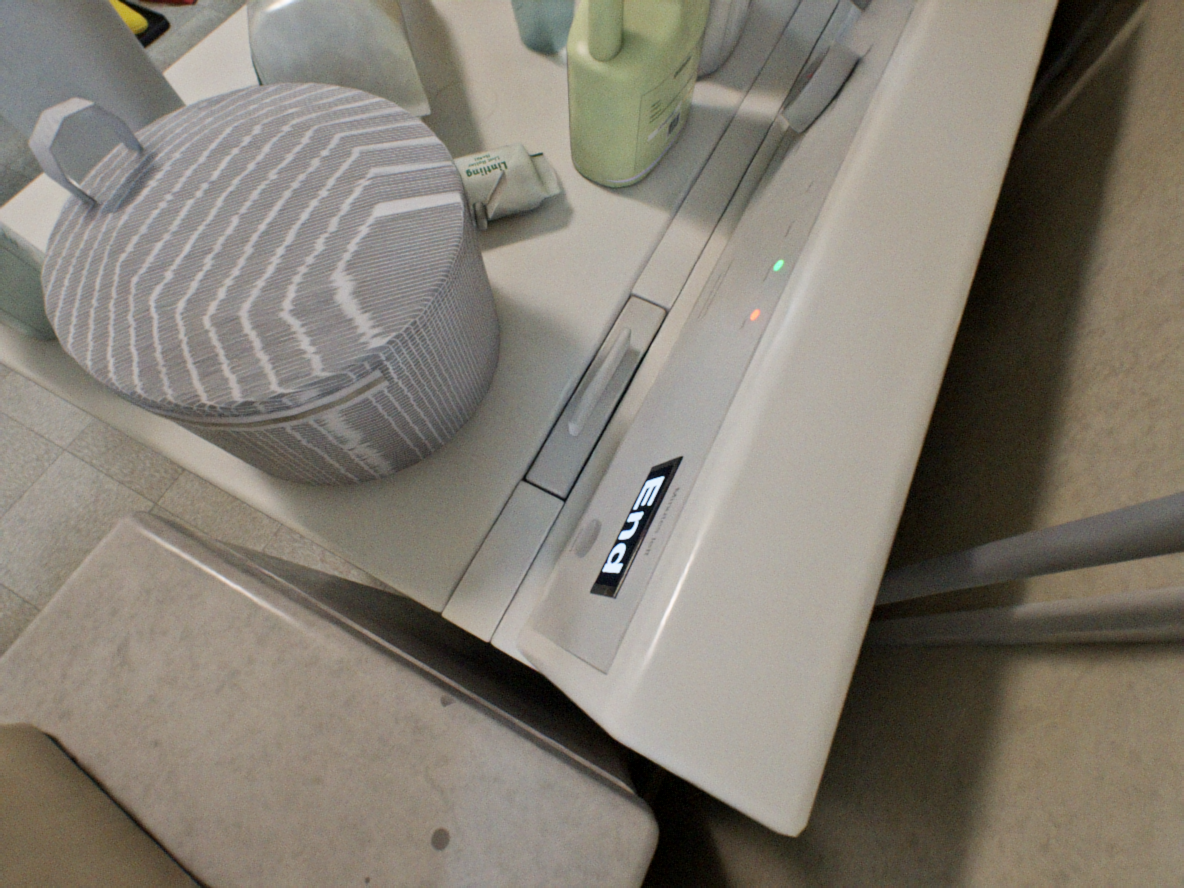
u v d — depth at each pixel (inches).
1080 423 13.46
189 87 20.86
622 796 14.61
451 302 11.38
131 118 16.15
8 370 56.85
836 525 7.90
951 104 11.21
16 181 66.76
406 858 13.67
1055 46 29.17
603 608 9.15
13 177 67.00
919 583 11.68
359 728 14.76
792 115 16.29
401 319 10.36
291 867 13.60
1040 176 23.00
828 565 7.69
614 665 7.71
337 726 14.78
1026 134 27.15
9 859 10.76
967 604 14.46
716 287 15.27
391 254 10.75
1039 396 15.68
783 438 8.42
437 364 12.03
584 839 13.82
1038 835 9.57
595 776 15.16
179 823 13.95
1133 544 7.31
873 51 14.40
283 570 20.96
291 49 15.67
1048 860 9.19
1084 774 9.28
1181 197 13.72
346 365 10.02
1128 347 13.06
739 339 10.78
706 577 7.62
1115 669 9.61
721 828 23.76
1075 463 12.98
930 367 8.90
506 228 18.27
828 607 7.47
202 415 10.08
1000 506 15.05
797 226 11.59
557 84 20.94
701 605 7.48
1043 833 9.50
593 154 17.79
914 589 11.92
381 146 11.83
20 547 49.92
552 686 34.33
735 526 7.90
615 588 9.01
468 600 13.75
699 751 6.82
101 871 11.80
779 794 6.65
